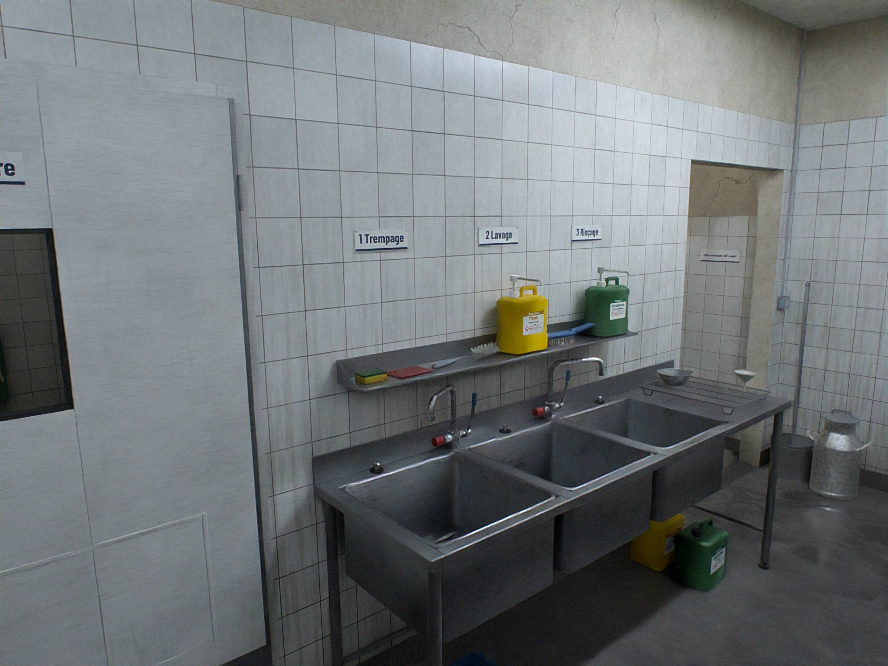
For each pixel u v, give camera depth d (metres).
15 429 1.512
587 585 3.072
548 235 2.725
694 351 4.981
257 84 1.833
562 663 2.529
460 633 1.810
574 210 2.813
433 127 2.258
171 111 1.640
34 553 1.573
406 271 2.268
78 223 1.539
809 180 4.175
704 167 4.729
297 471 2.093
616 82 2.881
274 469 2.038
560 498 2.000
